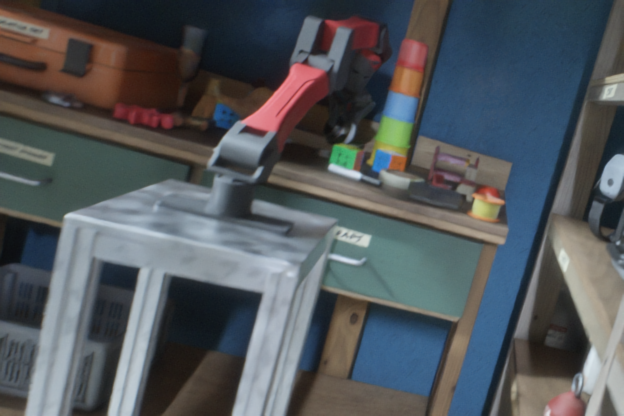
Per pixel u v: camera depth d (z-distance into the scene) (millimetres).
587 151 1658
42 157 1230
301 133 1601
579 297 1065
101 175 1250
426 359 2030
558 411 1289
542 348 1704
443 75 1878
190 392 1568
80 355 930
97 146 1240
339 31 1223
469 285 1388
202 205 1048
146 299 1181
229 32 1781
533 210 1988
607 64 1624
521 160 1955
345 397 1756
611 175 1433
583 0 1893
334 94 1498
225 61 1793
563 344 1839
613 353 781
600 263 1206
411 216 1318
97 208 918
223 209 1025
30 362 1354
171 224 945
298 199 1307
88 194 1253
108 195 1258
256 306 1928
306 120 1829
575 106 1947
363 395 1794
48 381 906
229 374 1697
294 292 954
